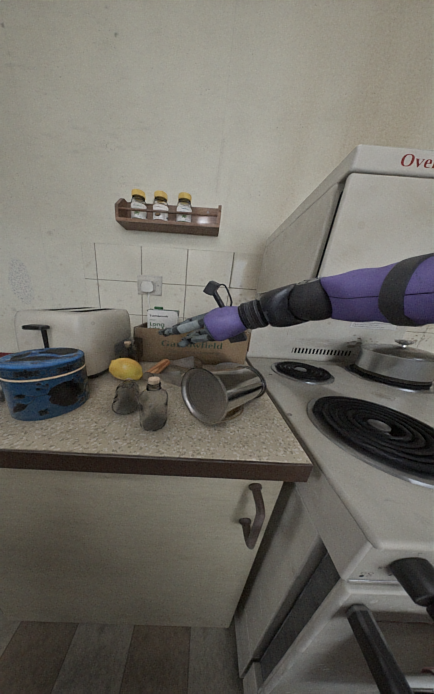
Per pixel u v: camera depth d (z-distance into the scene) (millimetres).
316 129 501
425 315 136
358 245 265
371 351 523
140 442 233
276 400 381
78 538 321
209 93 478
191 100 483
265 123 498
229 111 490
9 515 299
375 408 347
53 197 558
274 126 500
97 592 391
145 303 659
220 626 450
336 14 432
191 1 426
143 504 287
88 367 381
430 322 146
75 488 275
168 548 330
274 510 339
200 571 358
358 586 185
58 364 252
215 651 461
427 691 147
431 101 481
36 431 240
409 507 185
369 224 256
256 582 383
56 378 255
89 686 411
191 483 270
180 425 269
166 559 343
